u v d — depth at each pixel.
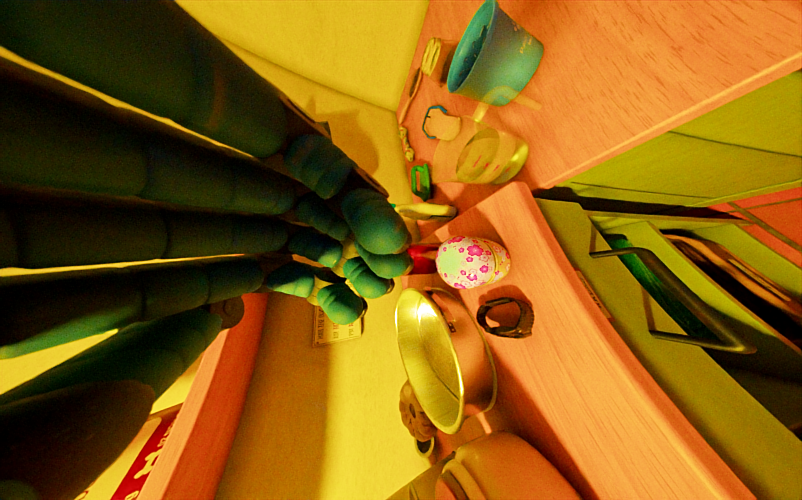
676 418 0.163
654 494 0.170
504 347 0.258
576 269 0.235
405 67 0.855
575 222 0.289
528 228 0.225
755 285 0.461
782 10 0.203
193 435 0.266
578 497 0.200
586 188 0.397
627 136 0.246
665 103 0.231
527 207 0.231
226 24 0.738
